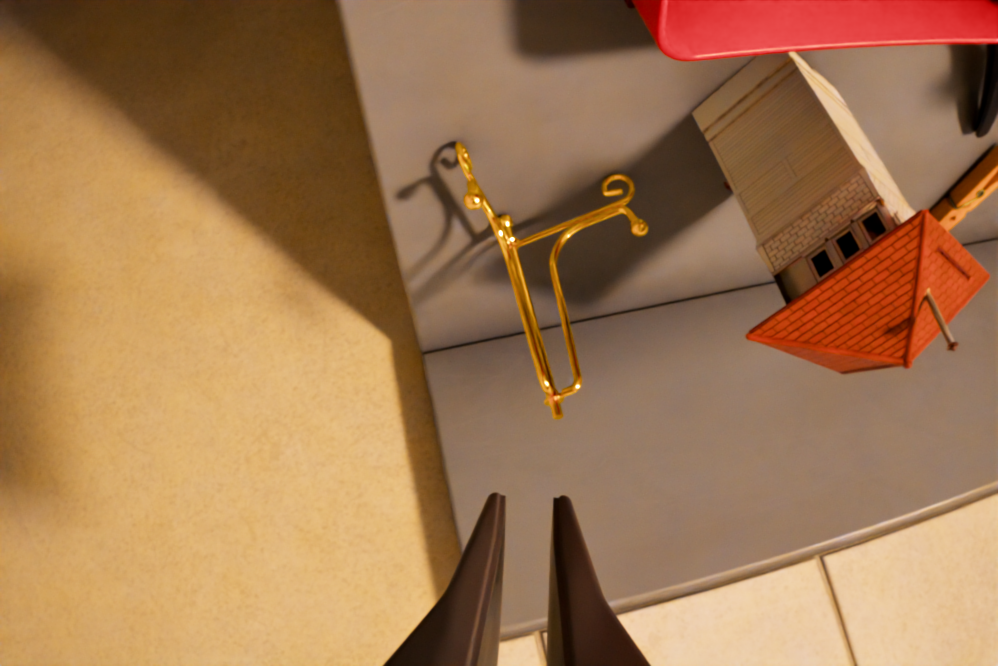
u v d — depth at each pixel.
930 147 0.371
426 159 0.313
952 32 0.240
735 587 0.384
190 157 0.554
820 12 0.242
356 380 0.456
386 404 0.448
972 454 0.395
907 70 0.317
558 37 0.272
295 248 0.506
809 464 0.398
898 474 0.393
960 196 0.403
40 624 0.384
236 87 0.591
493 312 0.421
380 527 0.413
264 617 0.389
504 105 0.296
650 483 0.397
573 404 0.420
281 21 0.633
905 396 0.415
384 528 0.412
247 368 0.463
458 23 0.257
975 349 0.428
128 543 0.409
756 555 0.376
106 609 0.389
